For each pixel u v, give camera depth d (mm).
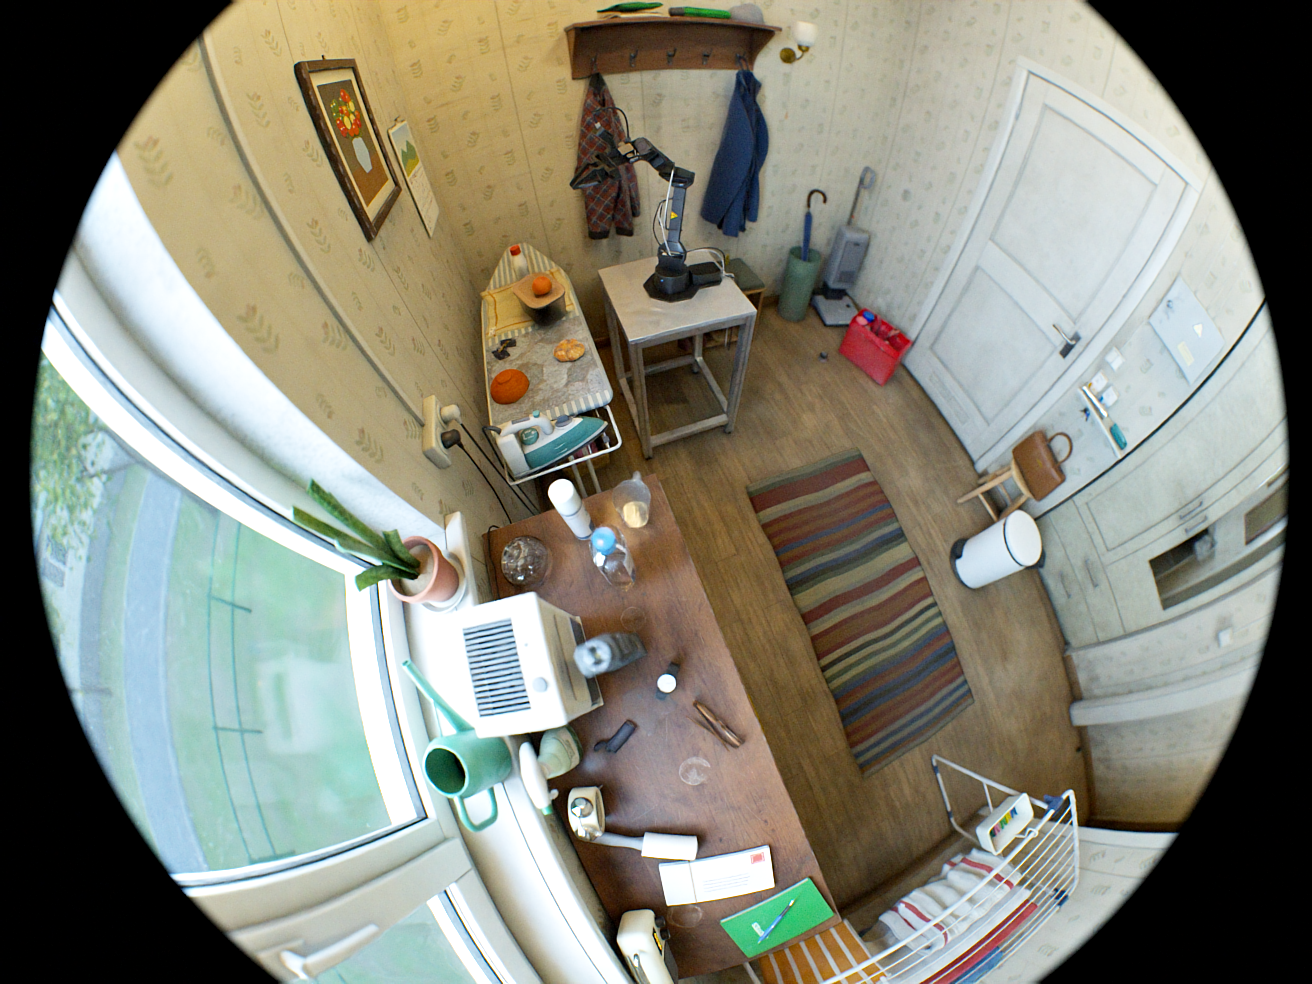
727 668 697
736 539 1707
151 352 132
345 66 304
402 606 604
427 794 401
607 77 989
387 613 550
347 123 393
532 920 325
